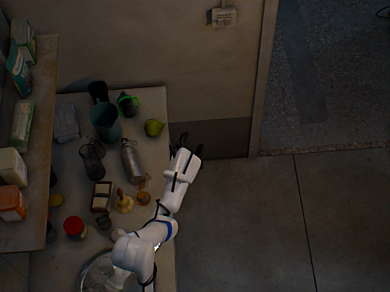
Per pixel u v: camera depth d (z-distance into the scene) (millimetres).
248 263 3055
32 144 1947
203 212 3209
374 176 3290
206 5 2193
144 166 2415
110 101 2585
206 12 2228
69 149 2467
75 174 2405
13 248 1763
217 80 2647
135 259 1464
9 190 1737
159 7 2184
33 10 2148
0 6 2117
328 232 3129
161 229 1704
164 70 2547
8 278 1964
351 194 3238
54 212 2322
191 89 2698
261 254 3078
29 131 1937
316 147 3395
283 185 3278
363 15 3895
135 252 1468
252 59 2522
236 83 2681
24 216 1790
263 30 2328
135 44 2371
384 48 3749
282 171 3323
